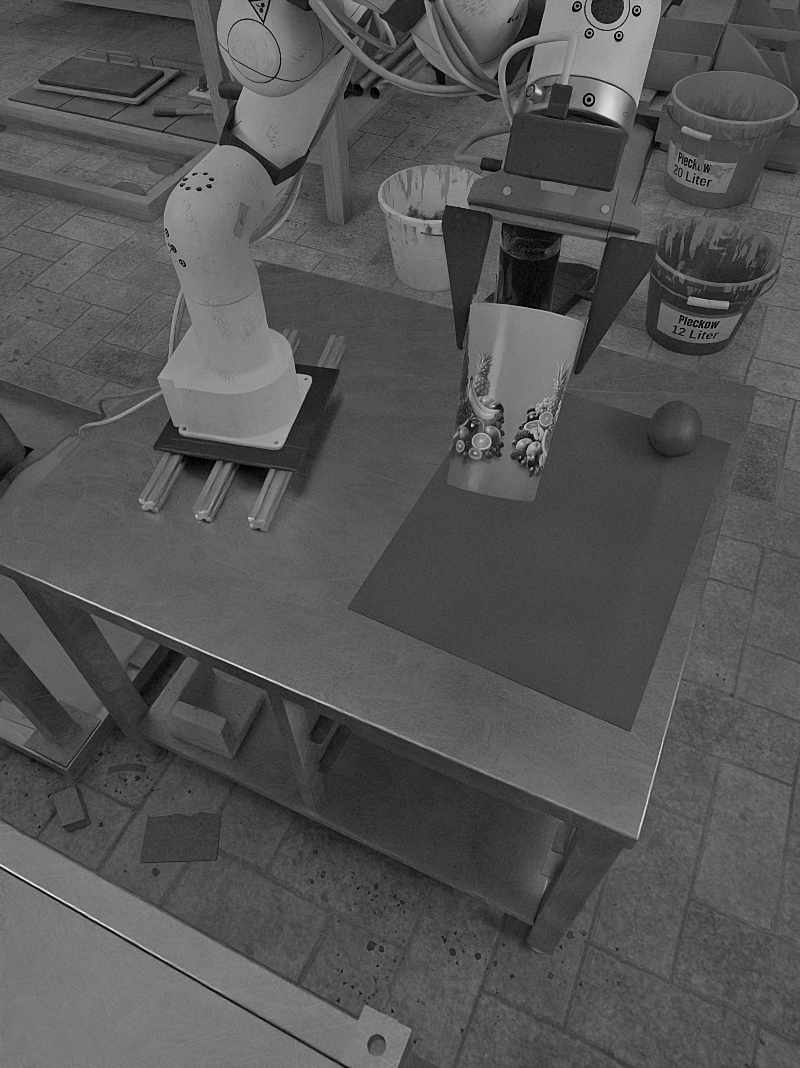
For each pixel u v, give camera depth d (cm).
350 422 95.8
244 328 80.9
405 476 89.9
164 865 122.4
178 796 129.3
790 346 198.3
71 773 125.8
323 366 99.7
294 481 89.8
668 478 88.4
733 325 189.4
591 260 224.4
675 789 128.1
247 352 83.2
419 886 119.6
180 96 296.6
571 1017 108.5
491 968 112.5
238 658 75.2
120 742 135.4
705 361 195.4
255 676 74.4
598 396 98.0
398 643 75.9
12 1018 50.9
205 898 119.3
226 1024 50.5
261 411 87.1
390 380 100.7
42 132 276.5
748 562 156.4
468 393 52.8
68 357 202.1
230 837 124.9
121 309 214.7
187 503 87.9
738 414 95.4
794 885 118.5
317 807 110.7
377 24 64.3
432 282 213.4
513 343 50.5
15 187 258.3
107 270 226.9
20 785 131.0
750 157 226.1
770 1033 106.8
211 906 118.5
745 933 114.5
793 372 192.0
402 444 93.2
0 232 241.3
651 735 69.4
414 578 80.5
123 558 83.2
